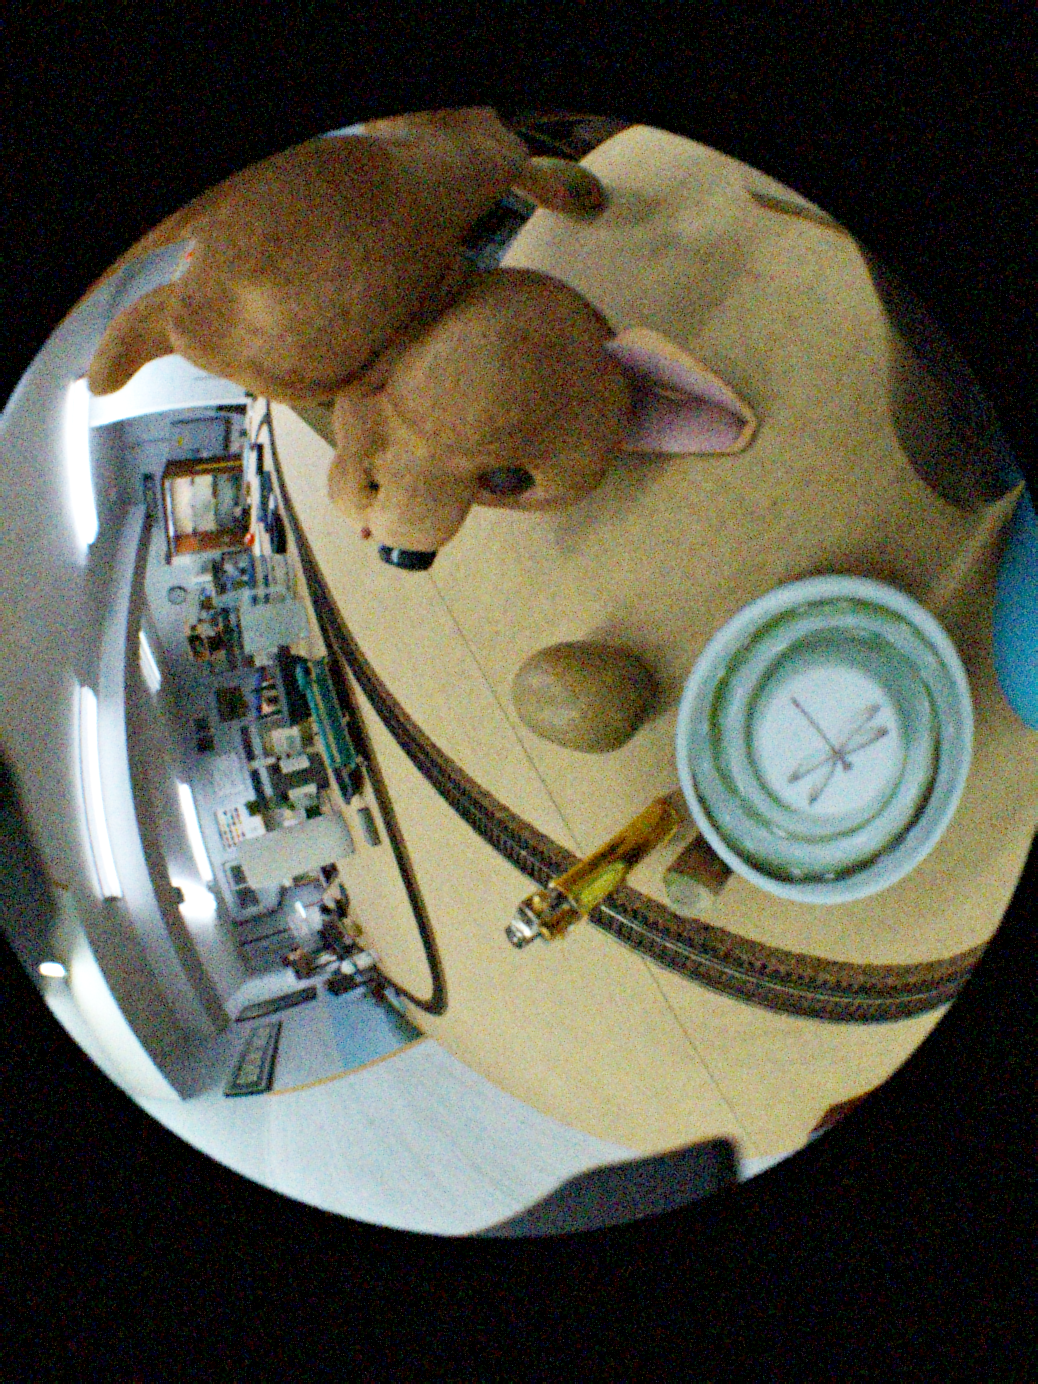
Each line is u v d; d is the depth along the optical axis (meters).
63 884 0.440
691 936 0.132
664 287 0.088
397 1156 0.242
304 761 0.699
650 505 0.125
